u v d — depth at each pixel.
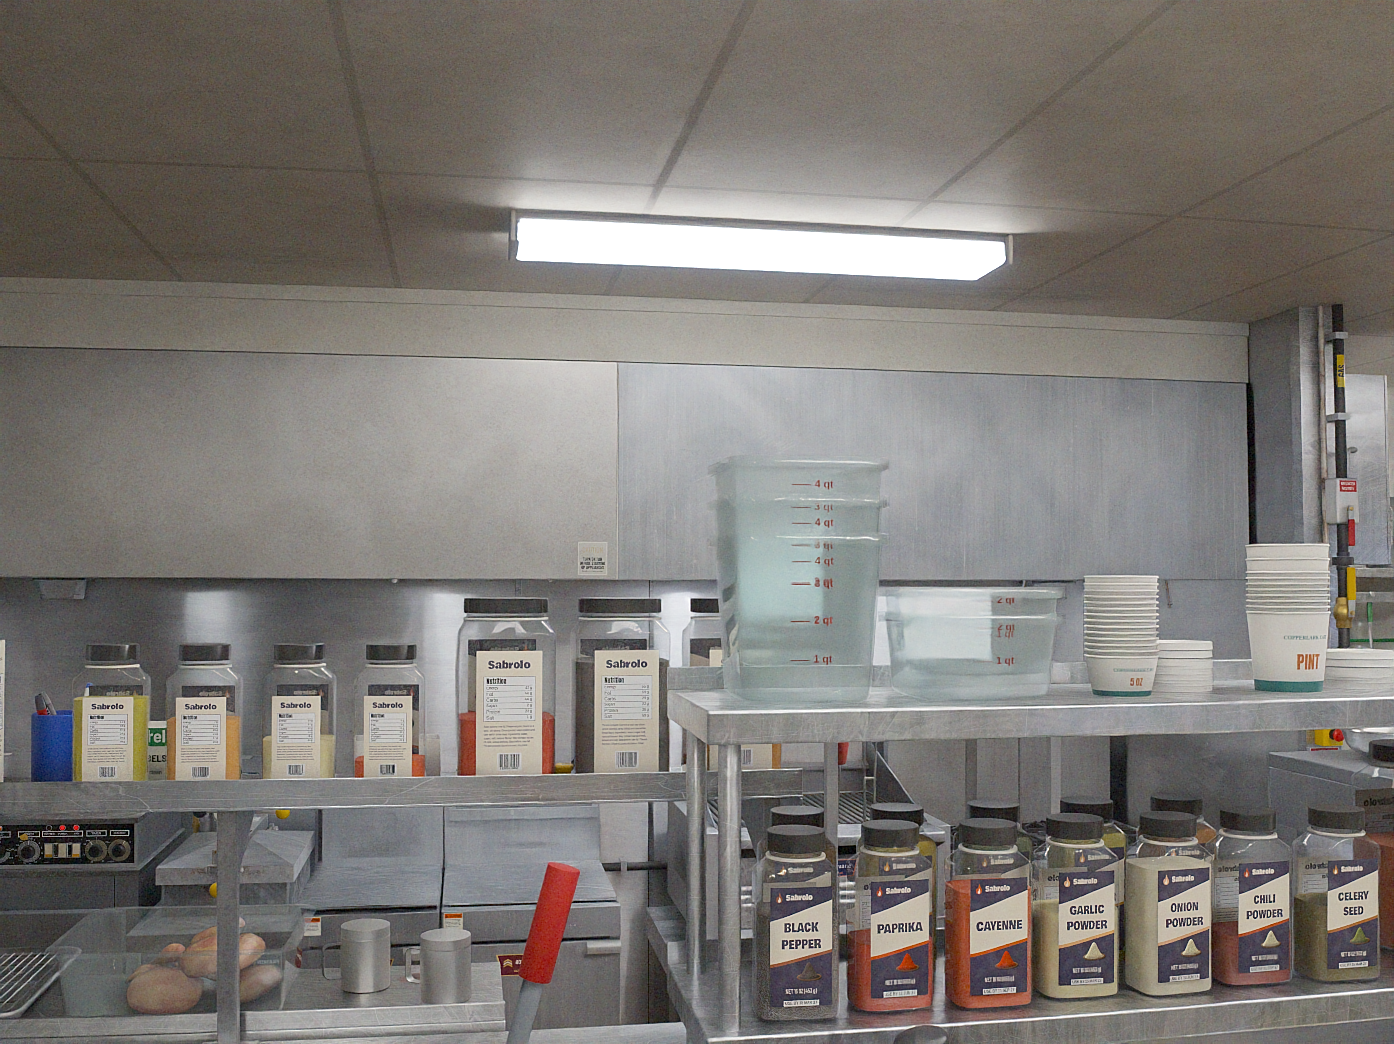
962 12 1.967
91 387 3.695
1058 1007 1.452
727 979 1.382
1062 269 3.602
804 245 3.144
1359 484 4.091
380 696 1.689
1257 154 2.606
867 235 3.175
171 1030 1.665
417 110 2.388
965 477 4.129
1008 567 4.142
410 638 4.963
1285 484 4.118
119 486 3.698
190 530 3.726
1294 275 3.639
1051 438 4.184
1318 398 4.044
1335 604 4.026
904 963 1.441
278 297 3.788
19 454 3.654
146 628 4.800
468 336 3.887
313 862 4.504
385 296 3.840
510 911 3.759
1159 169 2.713
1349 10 1.929
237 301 3.777
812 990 1.409
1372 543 4.091
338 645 4.916
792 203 2.987
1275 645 1.572
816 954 1.412
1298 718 1.487
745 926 4.130
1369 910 1.528
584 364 3.938
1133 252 3.407
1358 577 5.415
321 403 3.803
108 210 3.016
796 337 4.058
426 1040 1.687
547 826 4.404
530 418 3.905
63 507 3.669
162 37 2.047
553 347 3.929
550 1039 1.696
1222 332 4.297
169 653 4.811
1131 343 4.250
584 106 2.372
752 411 4.020
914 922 1.445
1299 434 4.041
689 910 1.587
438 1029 1.722
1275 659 1.573
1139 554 4.221
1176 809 1.640
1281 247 3.335
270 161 2.674
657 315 3.986
